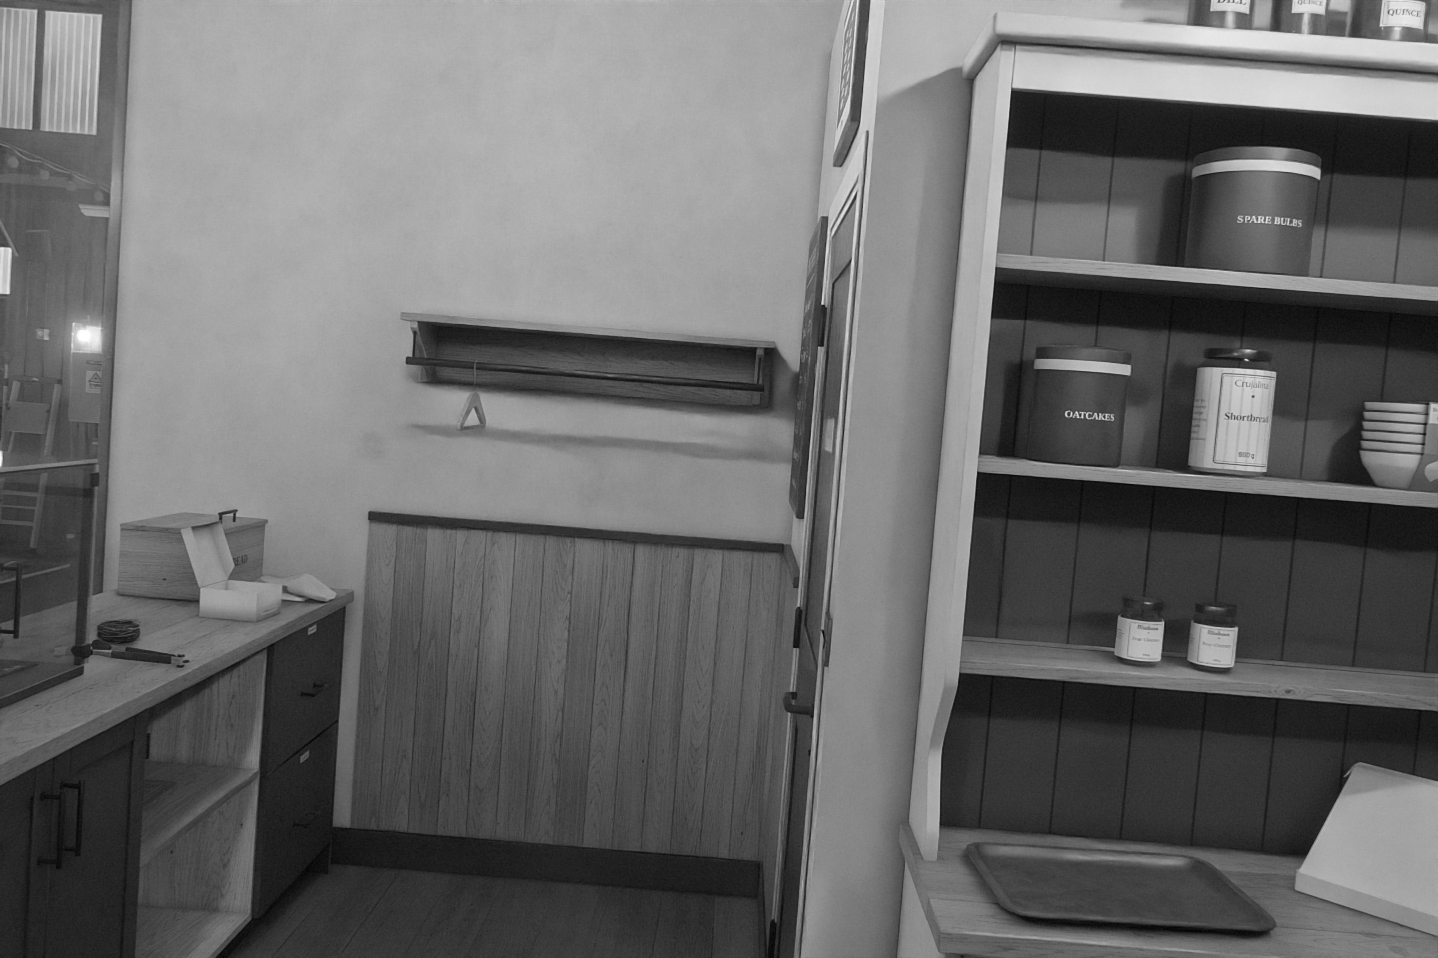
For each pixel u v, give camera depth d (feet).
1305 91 6.507
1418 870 6.617
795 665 10.951
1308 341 7.352
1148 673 6.757
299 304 13.671
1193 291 7.025
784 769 11.088
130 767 8.899
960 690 7.491
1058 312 7.360
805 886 8.095
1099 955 6.005
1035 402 6.963
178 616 11.500
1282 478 7.243
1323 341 7.351
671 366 13.591
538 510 13.765
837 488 7.870
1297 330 7.349
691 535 13.759
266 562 13.833
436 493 13.768
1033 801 7.523
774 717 13.860
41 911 7.825
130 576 12.228
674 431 13.698
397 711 13.883
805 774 8.983
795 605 11.423
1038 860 7.005
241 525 12.763
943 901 6.357
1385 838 6.836
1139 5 7.356
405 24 13.491
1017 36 6.421
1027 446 7.406
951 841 7.260
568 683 13.842
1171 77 6.512
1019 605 7.459
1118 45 6.440
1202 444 6.899
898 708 7.605
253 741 11.527
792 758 10.617
